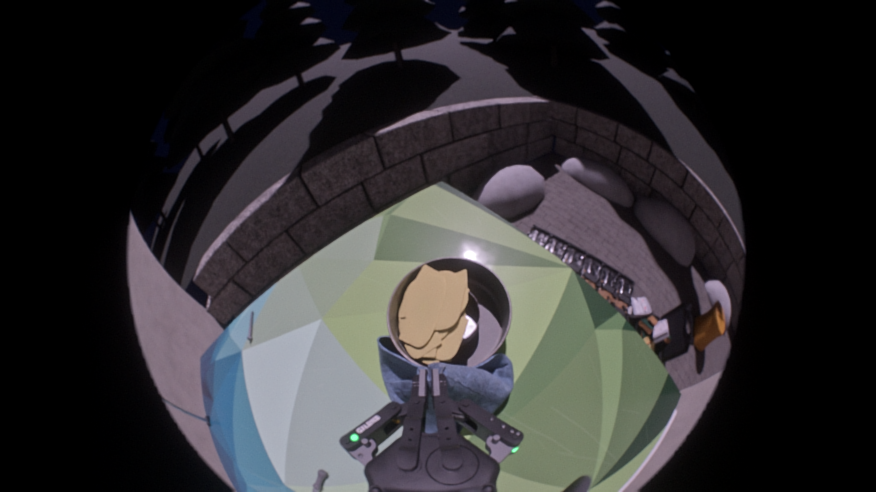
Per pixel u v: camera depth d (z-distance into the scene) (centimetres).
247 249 98.7
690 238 69.2
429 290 38.3
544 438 22.2
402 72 233.9
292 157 133.1
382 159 132.2
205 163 177.3
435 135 141.6
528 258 50.5
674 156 72.9
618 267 112.0
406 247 60.9
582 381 27.6
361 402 33.4
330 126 151.7
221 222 105.2
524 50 313.5
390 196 156.0
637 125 117.4
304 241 129.3
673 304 70.8
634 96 114.5
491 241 56.6
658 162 97.6
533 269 48.0
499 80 230.3
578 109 160.9
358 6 90.3
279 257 122.3
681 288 72.6
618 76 132.7
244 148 158.7
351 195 133.0
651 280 93.7
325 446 25.0
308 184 107.2
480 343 39.0
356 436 8.3
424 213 70.2
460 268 46.5
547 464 17.4
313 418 30.0
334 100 186.0
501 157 198.1
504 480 17.5
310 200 115.7
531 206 167.4
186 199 132.2
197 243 95.2
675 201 94.2
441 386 14.4
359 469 21.6
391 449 7.7
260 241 104.1
